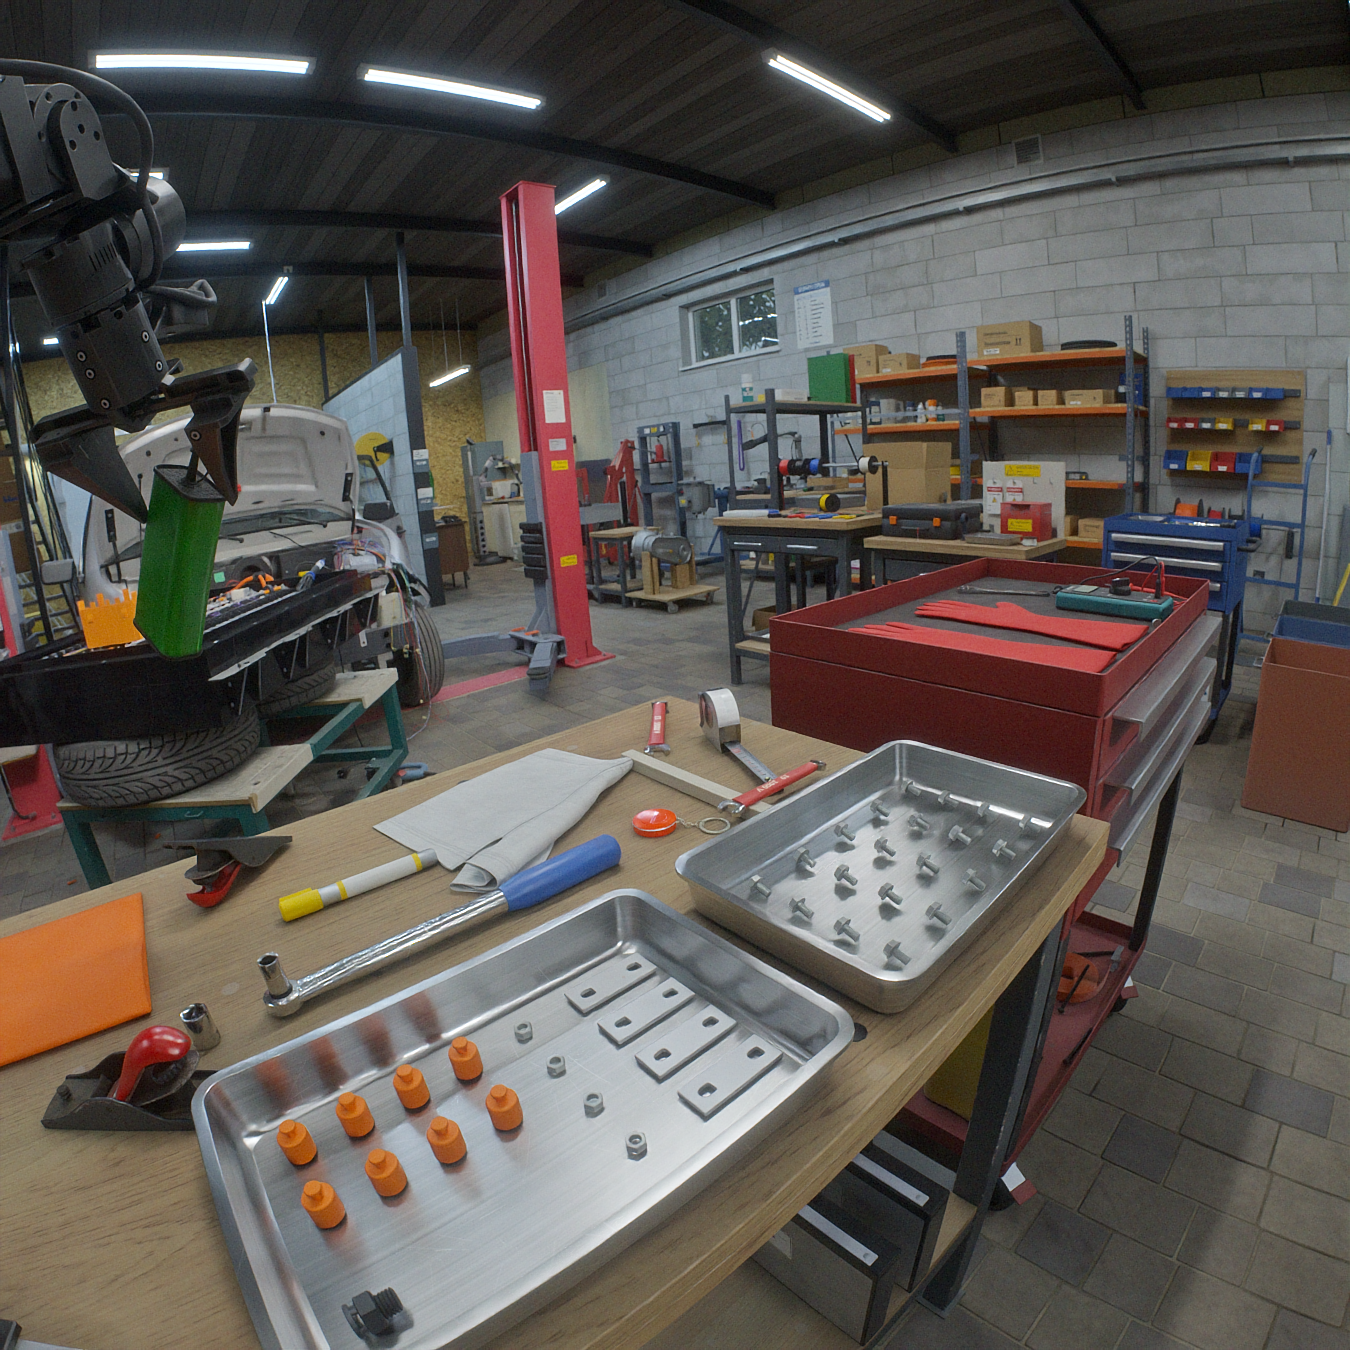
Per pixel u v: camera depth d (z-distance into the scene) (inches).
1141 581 44.89
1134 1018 48.55
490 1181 11.11
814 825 23.18
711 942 15.80
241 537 122.40
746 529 129.84
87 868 60.58
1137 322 157.27
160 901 20.21
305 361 350.83
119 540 106.64
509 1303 7.65
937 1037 14.13
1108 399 158.71
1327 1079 37.03
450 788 28.62
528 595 269.95
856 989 15.11
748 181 216.48
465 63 125.76
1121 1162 36.41
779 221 232.91
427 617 136.78
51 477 266.28
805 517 119.80
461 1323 7.28
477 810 26.25
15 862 80.25
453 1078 13.64
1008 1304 29.11
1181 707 33.62
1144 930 48.53
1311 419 131.13
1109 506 177.86
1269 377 135.70
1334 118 100.80
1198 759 90.97
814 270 228.71
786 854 22.00
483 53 122.94
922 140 180.94
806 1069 11.84
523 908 20.02
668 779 27.60
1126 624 35.74
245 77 108.70
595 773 27.62
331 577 95.61
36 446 13.21
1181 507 154.35
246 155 143.03
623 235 267.14
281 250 217.84
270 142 140.21
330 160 159.24
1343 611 94.57
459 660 179.33
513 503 381.87
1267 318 131.95
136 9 74.19
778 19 119.18
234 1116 11.47
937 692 30.41
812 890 19.98
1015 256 176.30
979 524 108.34
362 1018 13.50
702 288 269.63
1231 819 74.37
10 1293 6.70
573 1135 12.21
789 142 185.19
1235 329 138.86
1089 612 40.25
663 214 245.66
